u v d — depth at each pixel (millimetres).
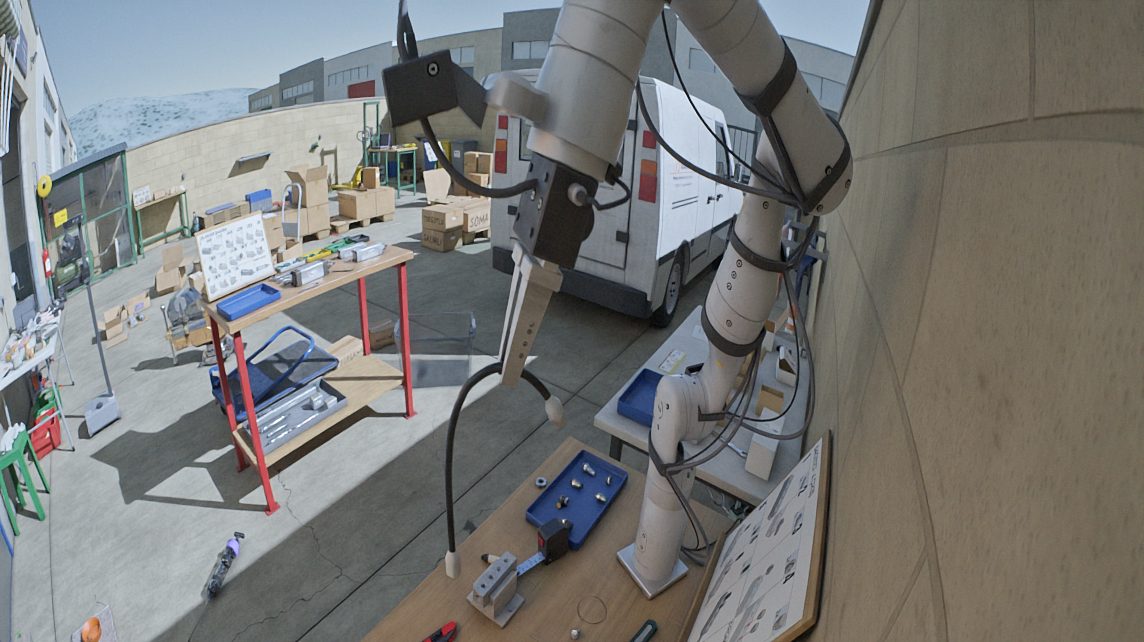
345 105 10842
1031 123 98
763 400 1386
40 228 4475
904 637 196
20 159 3445
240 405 2539
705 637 702
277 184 9902
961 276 211
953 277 227
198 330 3393
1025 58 92
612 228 3709
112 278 6075
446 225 6005
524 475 2651
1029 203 109
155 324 4241
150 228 7320
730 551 878
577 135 289
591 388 3459
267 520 2199
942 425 217
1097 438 54
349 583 1969
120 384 3163
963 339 198
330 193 10644
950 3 202
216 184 8482
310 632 1738
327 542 2142
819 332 1833
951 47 216
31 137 3661
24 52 2470
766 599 586
